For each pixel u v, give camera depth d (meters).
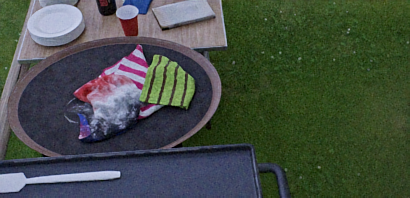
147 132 1.422
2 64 2.800
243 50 2.810
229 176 1.200
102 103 1.463
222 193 1.168
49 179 1.199
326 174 2.232
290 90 2.596
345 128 2.409
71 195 1.179
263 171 1.198
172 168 1.222
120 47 1.681
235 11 3.074
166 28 1.798
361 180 2.198
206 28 1.804
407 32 2.881
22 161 1.230
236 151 1.249
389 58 2.736
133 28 1.742
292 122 2.447
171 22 1.800
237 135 2.403
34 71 1.604
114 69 1.594
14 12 3.124
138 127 1.436
